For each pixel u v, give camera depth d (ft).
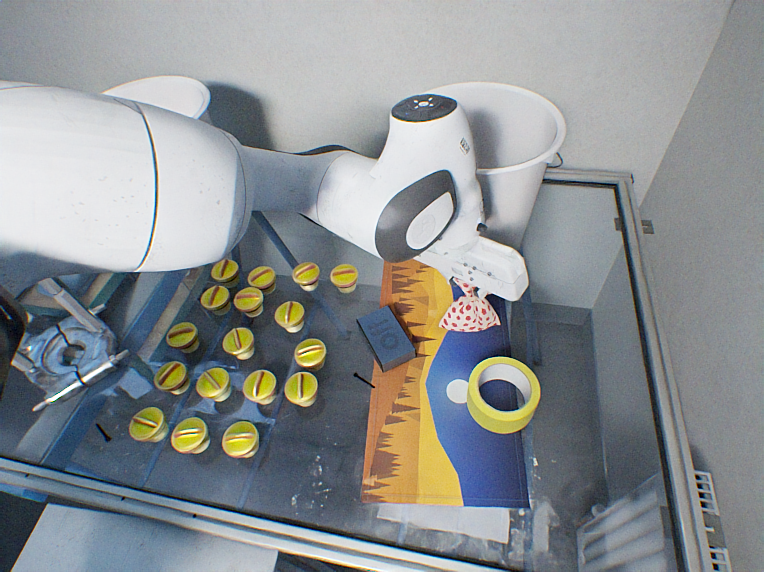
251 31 3.403
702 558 1.710
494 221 2.343
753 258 2.235
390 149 1.428
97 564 2.079
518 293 1.909
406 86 3.515
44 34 3.753
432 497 1.963
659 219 3.494
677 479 1.899
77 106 0.739
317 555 1.818
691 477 1.900
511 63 3.219
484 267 1.881
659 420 2.097
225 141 0.949
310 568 2.682
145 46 3.669
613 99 3.274
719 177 2.648
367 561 1.792
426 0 3.001
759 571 1.921
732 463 2.215
